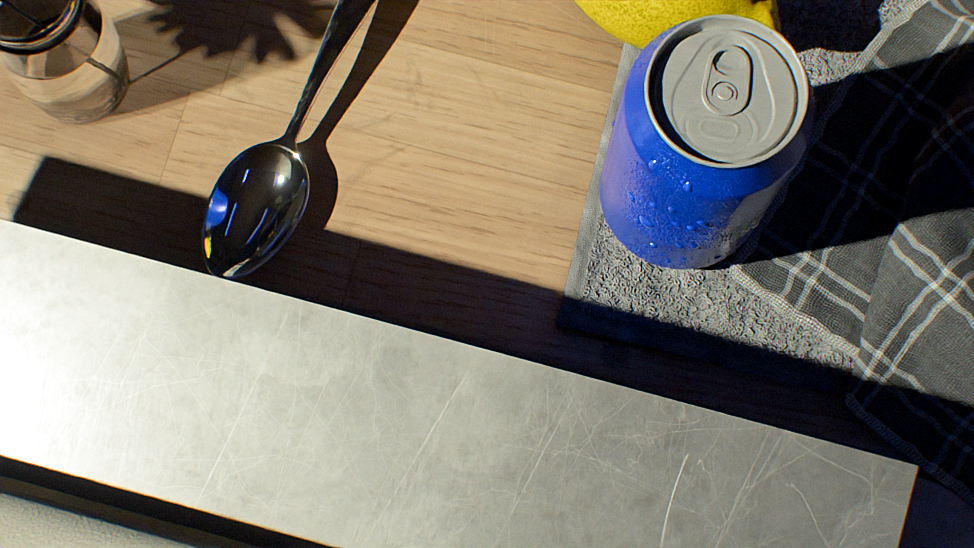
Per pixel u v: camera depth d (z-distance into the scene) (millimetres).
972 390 582
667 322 599
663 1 570
